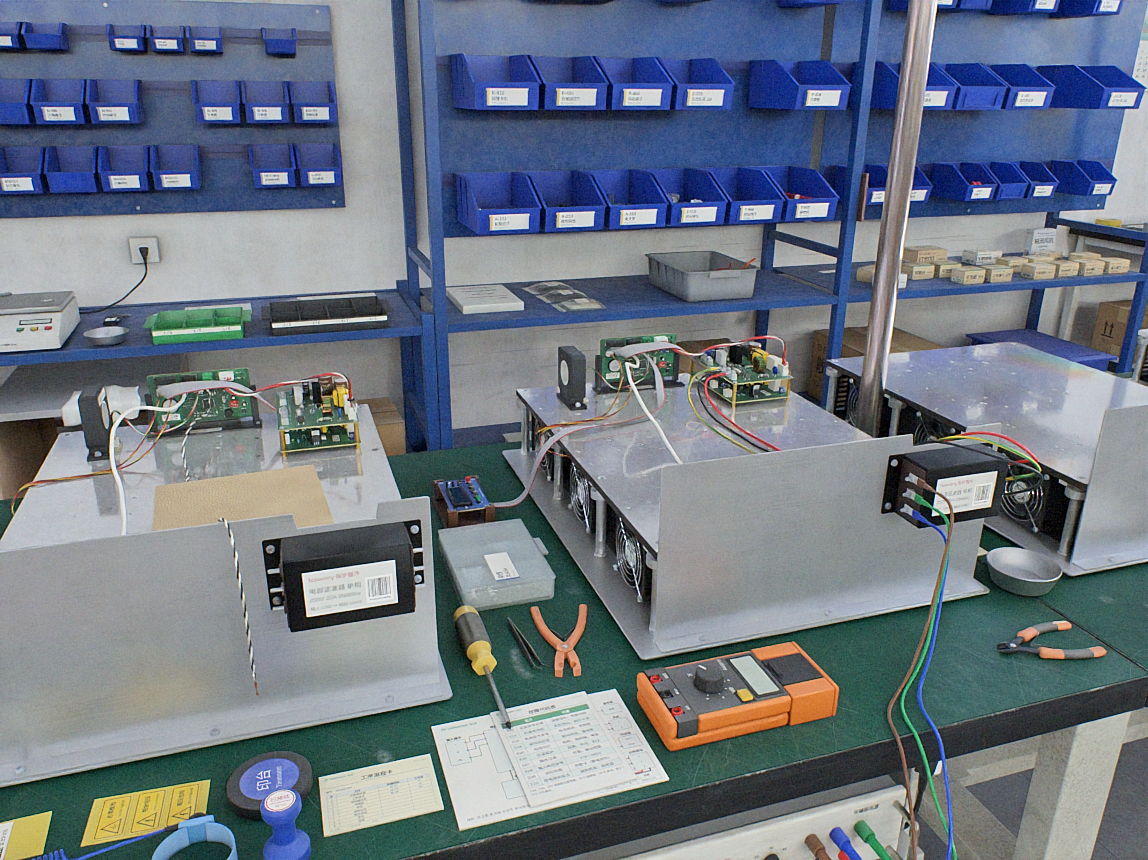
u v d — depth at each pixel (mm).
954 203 3647
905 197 1337
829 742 899
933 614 994
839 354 3391
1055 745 1328
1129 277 3723
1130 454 1186
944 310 4264
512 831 790
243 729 892
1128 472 1197
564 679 992
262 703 907
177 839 760
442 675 981
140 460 1241
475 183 3003
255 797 802
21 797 822
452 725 916
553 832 802
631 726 917
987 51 3459
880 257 1377
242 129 3044
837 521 1065
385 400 3241
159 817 800
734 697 907
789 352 4068
